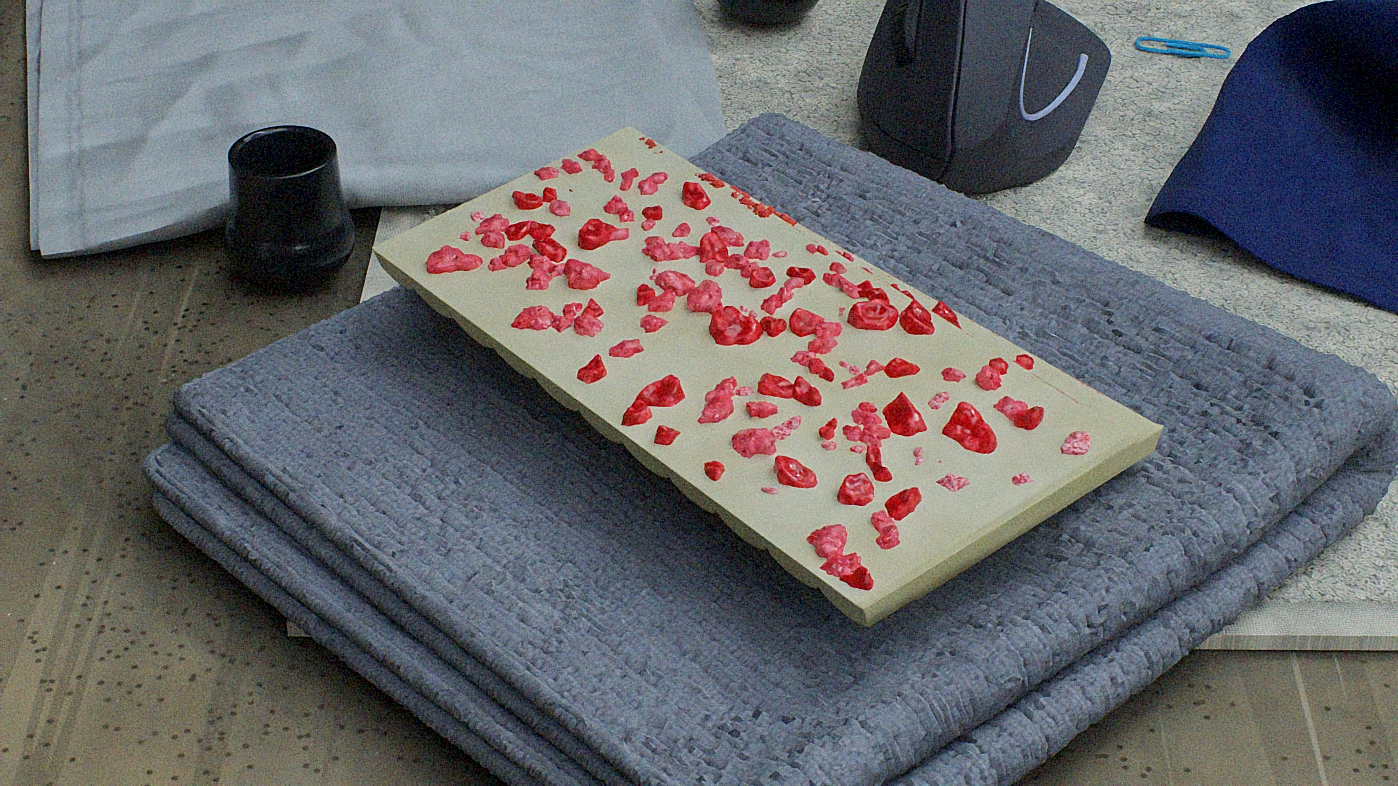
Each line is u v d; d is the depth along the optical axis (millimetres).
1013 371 537
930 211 628
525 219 591
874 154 654
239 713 523
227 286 657
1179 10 779
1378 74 688
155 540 570
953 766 484
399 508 539
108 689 528
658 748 477
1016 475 509
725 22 770
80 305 650
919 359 542
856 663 497
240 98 731
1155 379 572
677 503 542
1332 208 667
